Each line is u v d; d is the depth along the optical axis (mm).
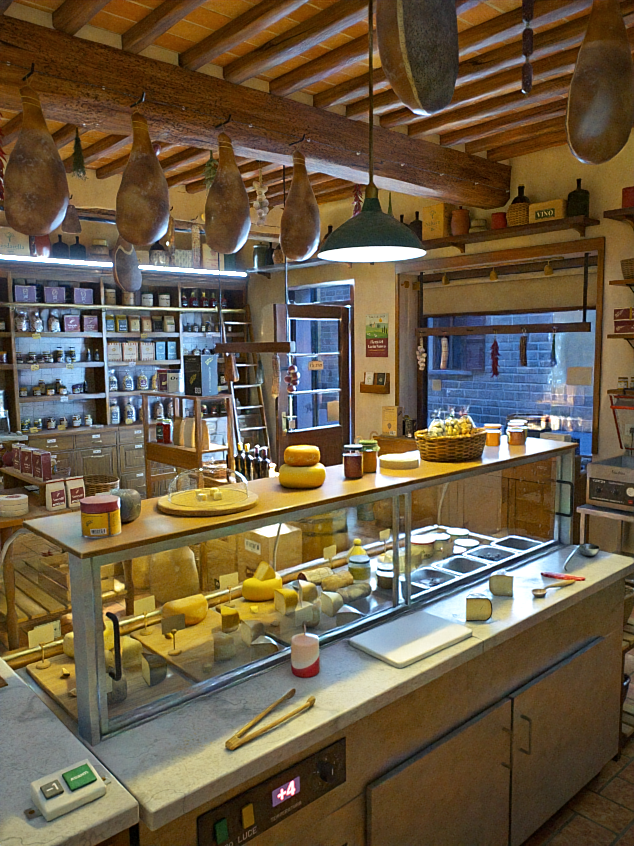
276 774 1427
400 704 1690
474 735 1886
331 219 6894
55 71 2938
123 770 1287
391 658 1695
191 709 1500
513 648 2033
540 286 5487
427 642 1783
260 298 7891
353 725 1578
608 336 4573
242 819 1360
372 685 1594
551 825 2368
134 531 1451
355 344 6793
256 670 1655
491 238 5412
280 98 3765
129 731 1417
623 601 2540
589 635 2370
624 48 2070
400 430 6104
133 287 5669
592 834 2323
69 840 1073
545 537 4984
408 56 1451
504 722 1989
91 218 5621
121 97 3147
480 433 2291
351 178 4461
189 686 1725
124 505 1502
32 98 2786
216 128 3508
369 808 1619
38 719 1414
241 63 3401
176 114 3349
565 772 2279
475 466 2167
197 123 3432
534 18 2890
